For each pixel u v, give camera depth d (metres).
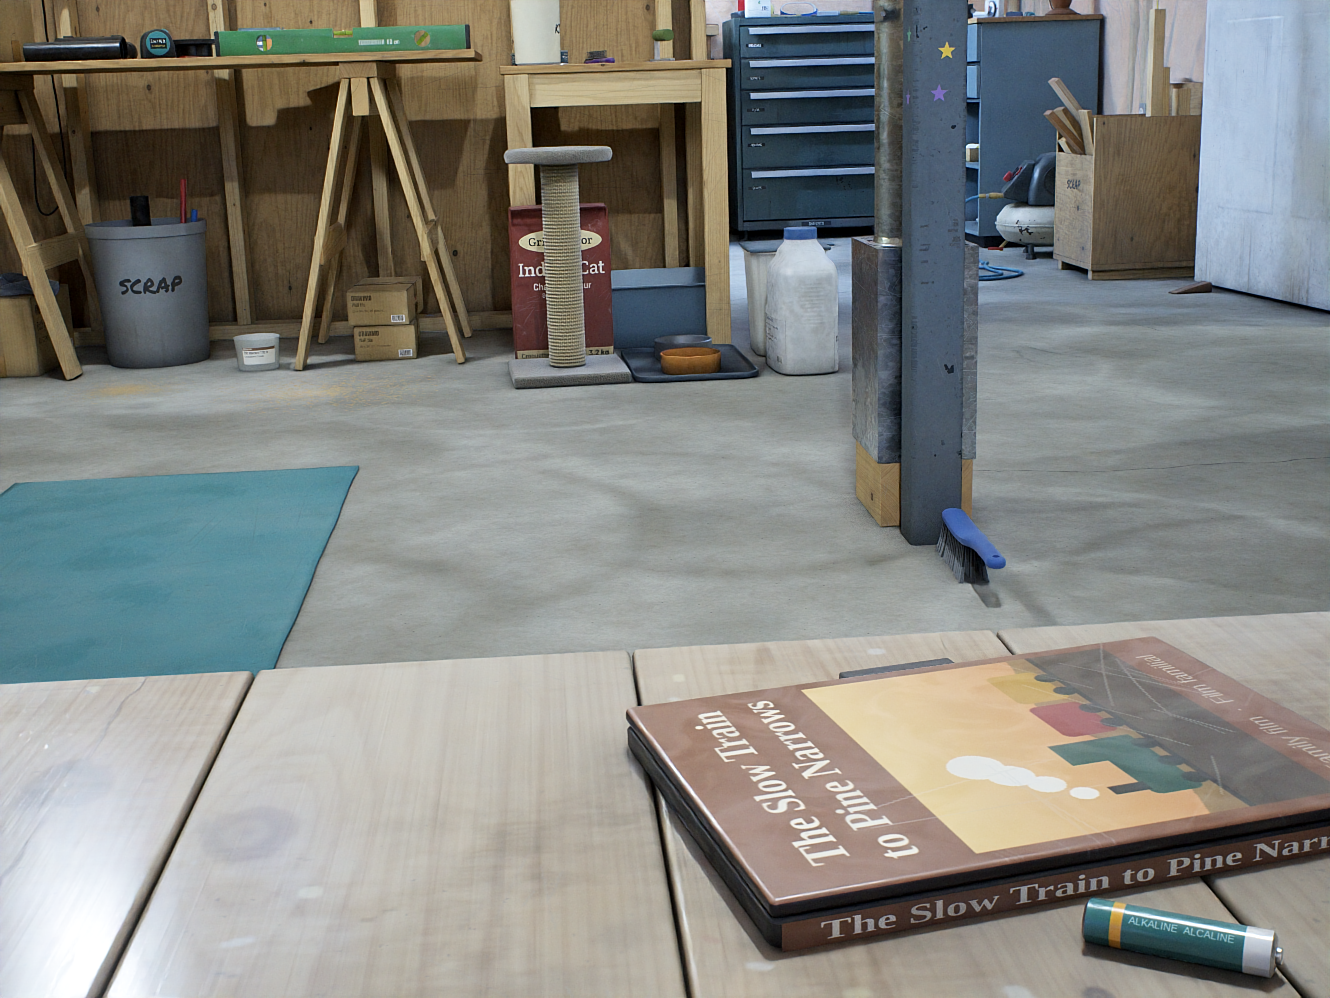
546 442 3.151
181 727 0.544
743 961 0.388
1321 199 4.432
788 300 3.740
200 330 4.247
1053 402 3.383
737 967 0.385
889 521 2.477
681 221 4.738
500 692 0.566
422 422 3.381
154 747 0.528
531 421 3.356
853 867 0.403
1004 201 6.414
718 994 0.374
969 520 2.268
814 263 3.737
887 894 0.396
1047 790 0.443
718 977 0.381
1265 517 2.467
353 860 0.445
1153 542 2.354
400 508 2.683
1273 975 0.375
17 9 3.978
